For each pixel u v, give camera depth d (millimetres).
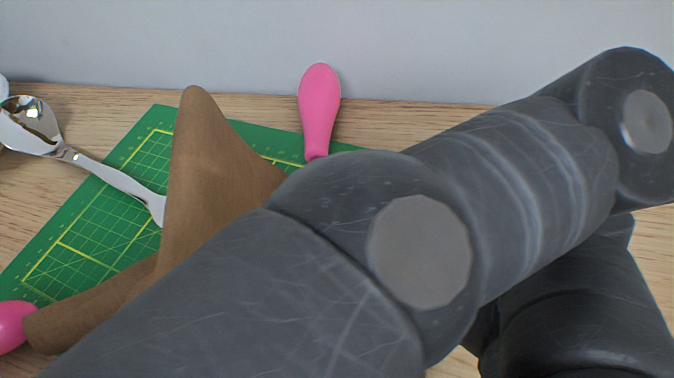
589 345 56
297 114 274
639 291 68
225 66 312
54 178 304
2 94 354
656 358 54
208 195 161
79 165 289
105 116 328
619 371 53
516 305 74
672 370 54
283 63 290
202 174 163
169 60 327
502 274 53
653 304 67
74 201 280
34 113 322
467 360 172
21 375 224
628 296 65
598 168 55
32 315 193
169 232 140
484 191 51
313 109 241
